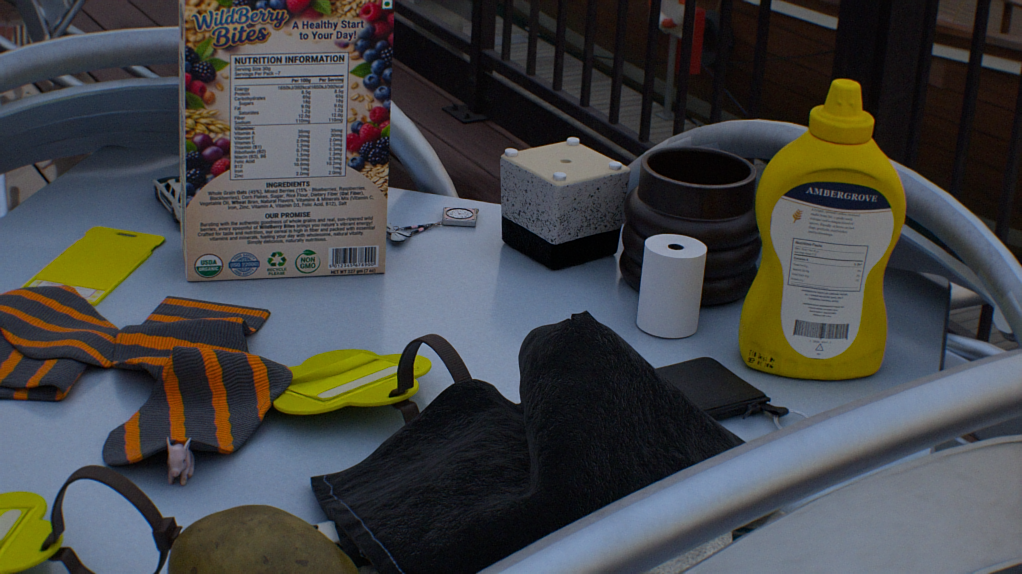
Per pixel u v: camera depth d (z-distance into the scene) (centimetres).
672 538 63.9
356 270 125.3
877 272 111.9
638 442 89.7
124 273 122.8
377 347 115.3
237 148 119.5
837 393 113.1
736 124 130.5
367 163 122.2
